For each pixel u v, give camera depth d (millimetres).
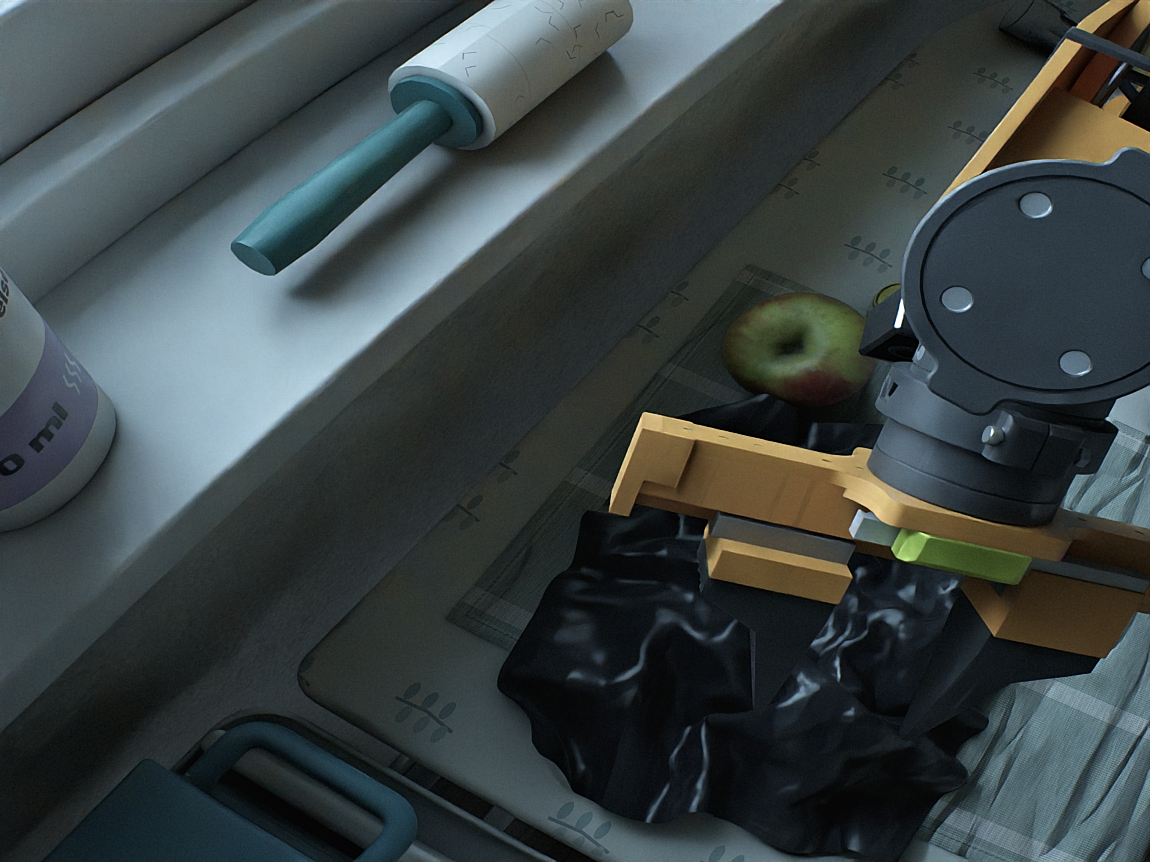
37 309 378
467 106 385
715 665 455
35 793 446
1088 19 219
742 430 533
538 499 535
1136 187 193
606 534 498
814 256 621
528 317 584
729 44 463
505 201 407
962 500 277
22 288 366
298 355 369
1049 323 206
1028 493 275
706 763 440
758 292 604
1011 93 708
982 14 758
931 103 698
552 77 407
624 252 649
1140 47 264
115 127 361
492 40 389
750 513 303
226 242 395
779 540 304
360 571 638
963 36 741
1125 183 194
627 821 454
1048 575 290
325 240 396
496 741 472
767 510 302
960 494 277
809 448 539
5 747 395
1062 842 445
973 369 214
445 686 485
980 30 747
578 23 407
